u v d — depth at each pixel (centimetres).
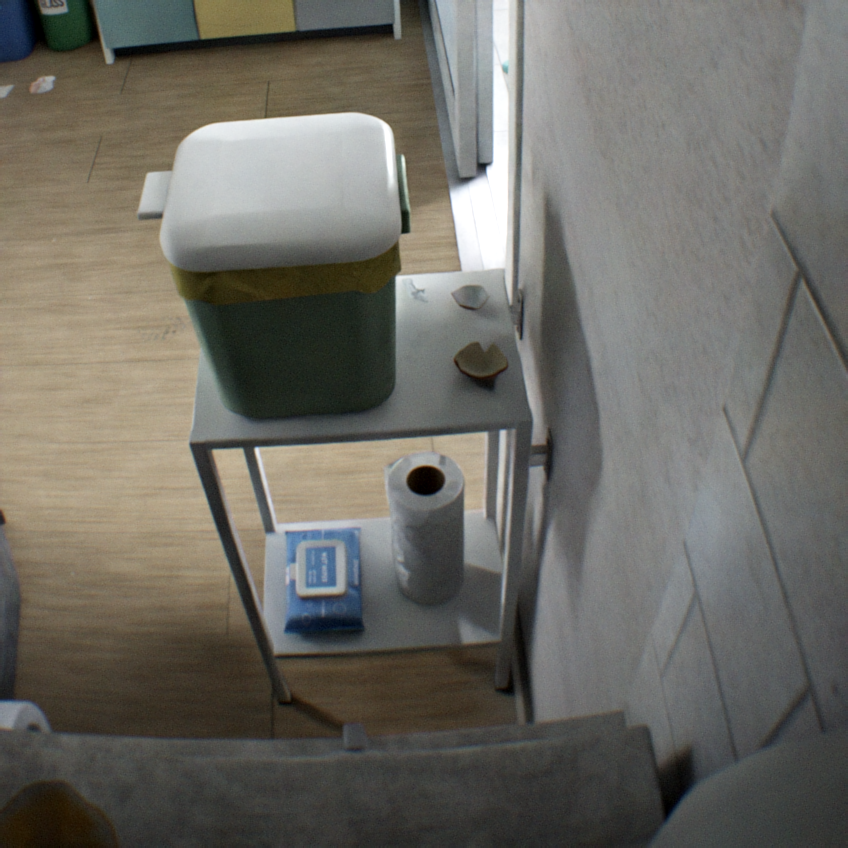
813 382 28.9
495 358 93.5
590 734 42.3
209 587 140.7
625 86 55.5
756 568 33.8
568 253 77.7
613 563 64.8
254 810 40.0
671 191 47.9
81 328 187.5
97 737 56.5
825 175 27.5
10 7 265.6
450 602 119.9
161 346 182.7
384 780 41.2
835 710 25.5
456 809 39.6
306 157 85.6
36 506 153.4
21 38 272.9
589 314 70.6
